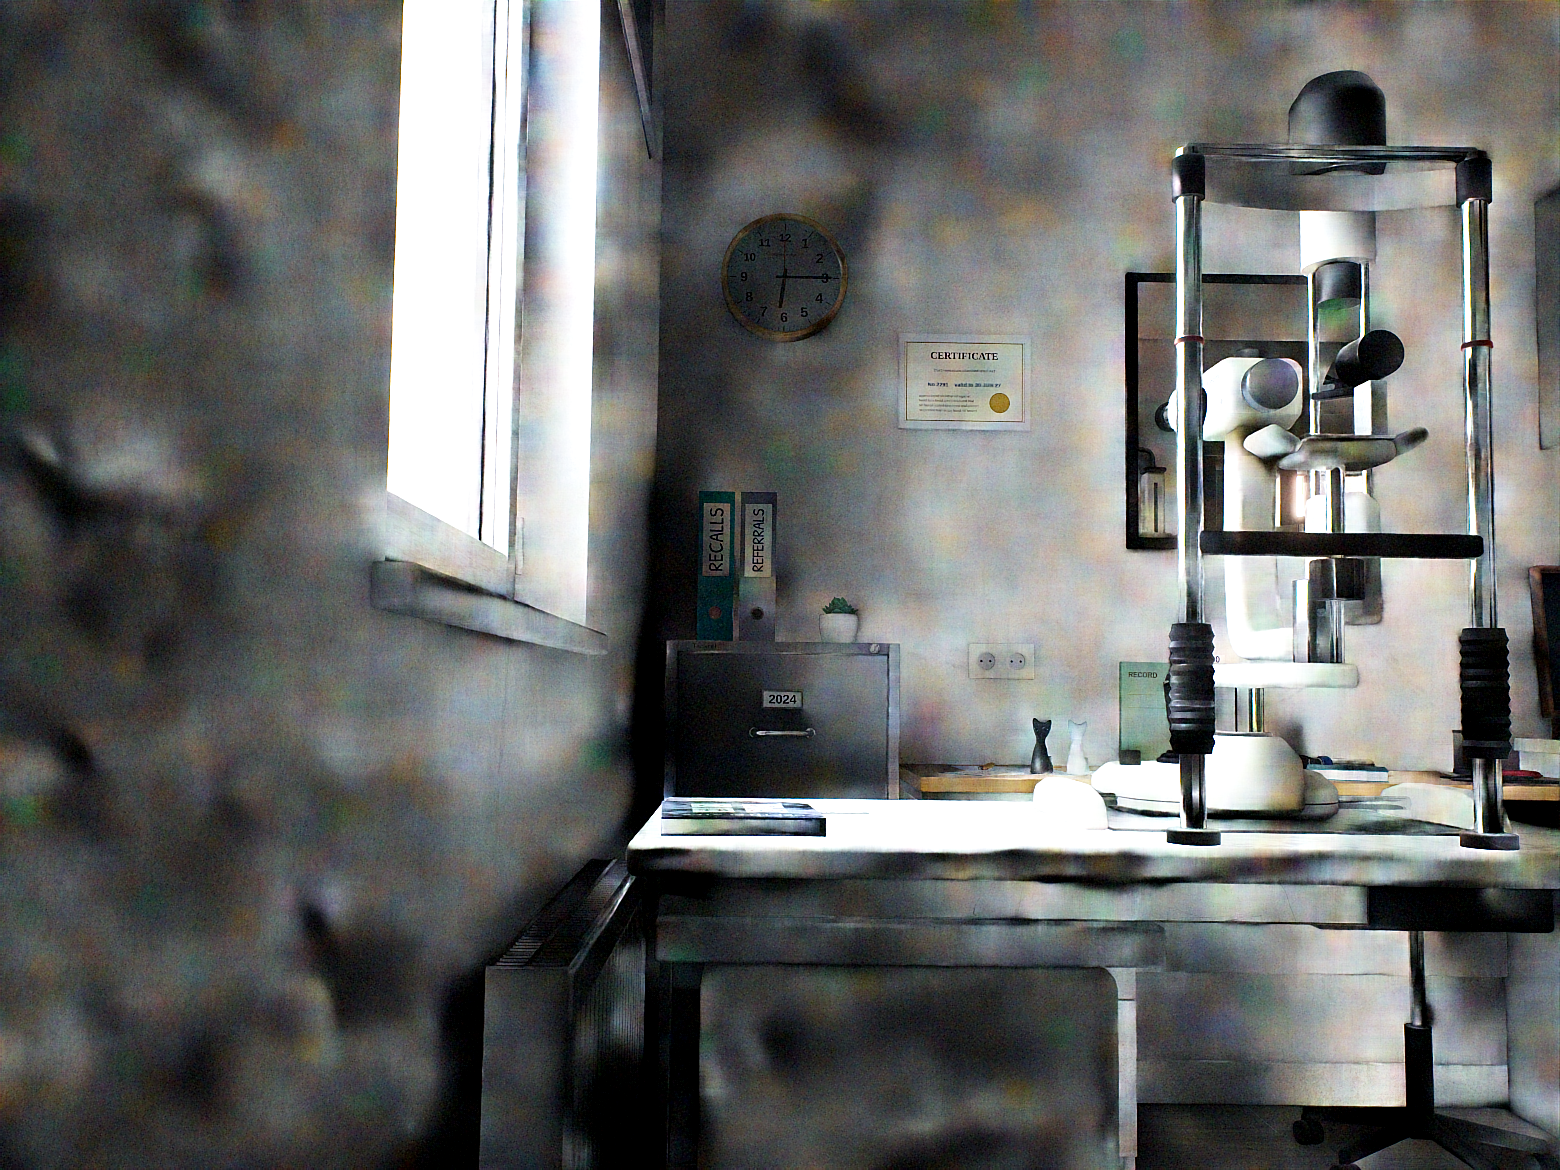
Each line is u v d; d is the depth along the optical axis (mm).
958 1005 1106
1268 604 1325
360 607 804
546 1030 1043
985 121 3156
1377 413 1119
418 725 946
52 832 457
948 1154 1097
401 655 898
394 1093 900
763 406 3096
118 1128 509
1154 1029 3008
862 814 1316
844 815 1302
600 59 1932
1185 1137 2758
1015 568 3079
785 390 3099
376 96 823
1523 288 3149
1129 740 2788
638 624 2682
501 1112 1038
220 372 592
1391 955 2982
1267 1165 2603
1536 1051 2876
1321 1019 3016
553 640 1387
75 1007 475
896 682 2566
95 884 487
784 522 3077
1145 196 3149
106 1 487
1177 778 1276
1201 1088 2985
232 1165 621
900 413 3085
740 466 3084
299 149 688
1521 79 3187
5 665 427
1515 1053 2954
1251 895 1137
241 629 620
